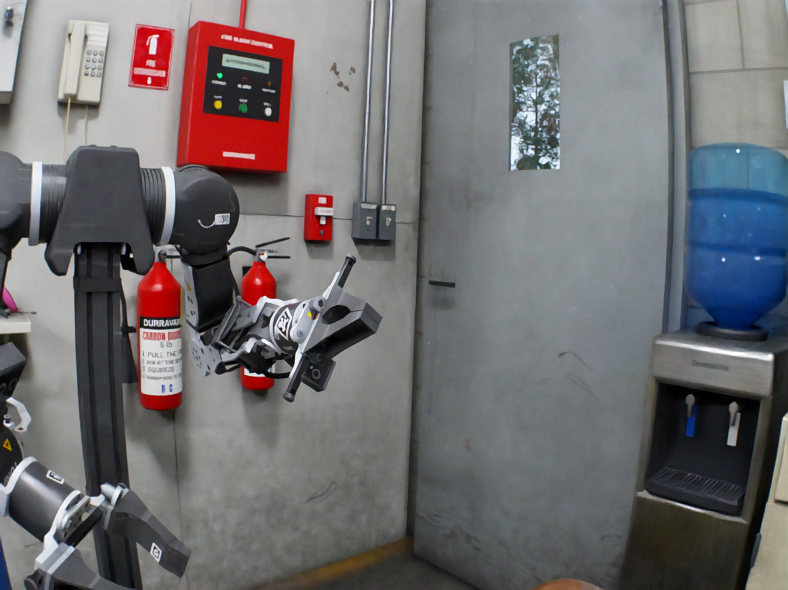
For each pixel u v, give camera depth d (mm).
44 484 394
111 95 1475
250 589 1895
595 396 1639
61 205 648
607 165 1593
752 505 1021
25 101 1300
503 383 1901
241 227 1803
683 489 1141
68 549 366
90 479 706
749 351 1044
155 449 1649
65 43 1330
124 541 746
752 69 1313
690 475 1224
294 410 1984
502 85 1871
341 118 2019
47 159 1368
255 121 1703
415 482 2373
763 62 1284
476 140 1966
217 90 1606
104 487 450
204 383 1753
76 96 1373
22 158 1317
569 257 1703
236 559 1854
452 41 2033
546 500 1766
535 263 1798
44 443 1407
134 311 1586
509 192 1867
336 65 1984
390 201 2197
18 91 1282
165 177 745
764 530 823
